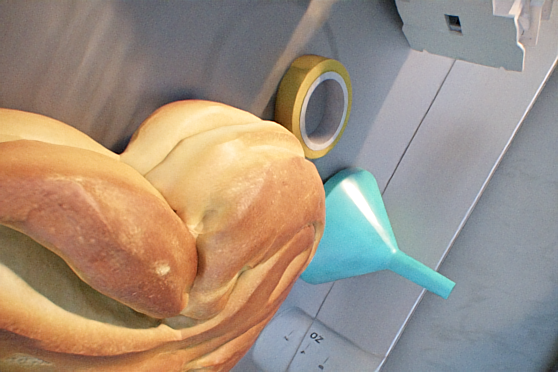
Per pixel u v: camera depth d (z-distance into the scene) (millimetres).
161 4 91
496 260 270
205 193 92
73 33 79
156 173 91
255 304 117
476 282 274
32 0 72
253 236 99
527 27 164
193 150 93
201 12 101
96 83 88
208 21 104
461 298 277
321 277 230
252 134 103
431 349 281
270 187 102
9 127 67
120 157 89
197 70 108
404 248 284
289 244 119
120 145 101
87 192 63
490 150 265
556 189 260
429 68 255
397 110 245
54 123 74
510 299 263
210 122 102
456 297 278
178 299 90
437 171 281
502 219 272
